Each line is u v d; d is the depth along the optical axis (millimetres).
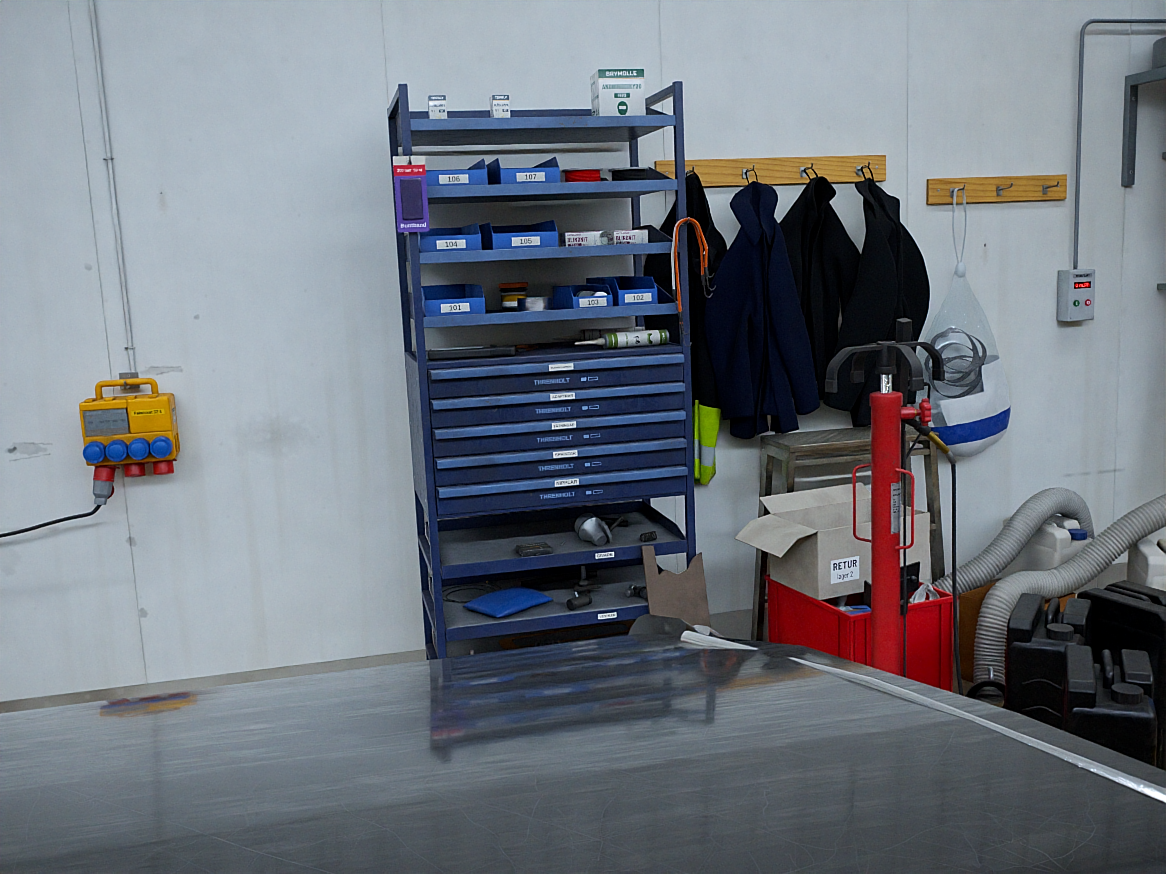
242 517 3763
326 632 3891
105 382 3516
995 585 3688
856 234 4136
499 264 3839
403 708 389
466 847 271
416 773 321
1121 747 2593
